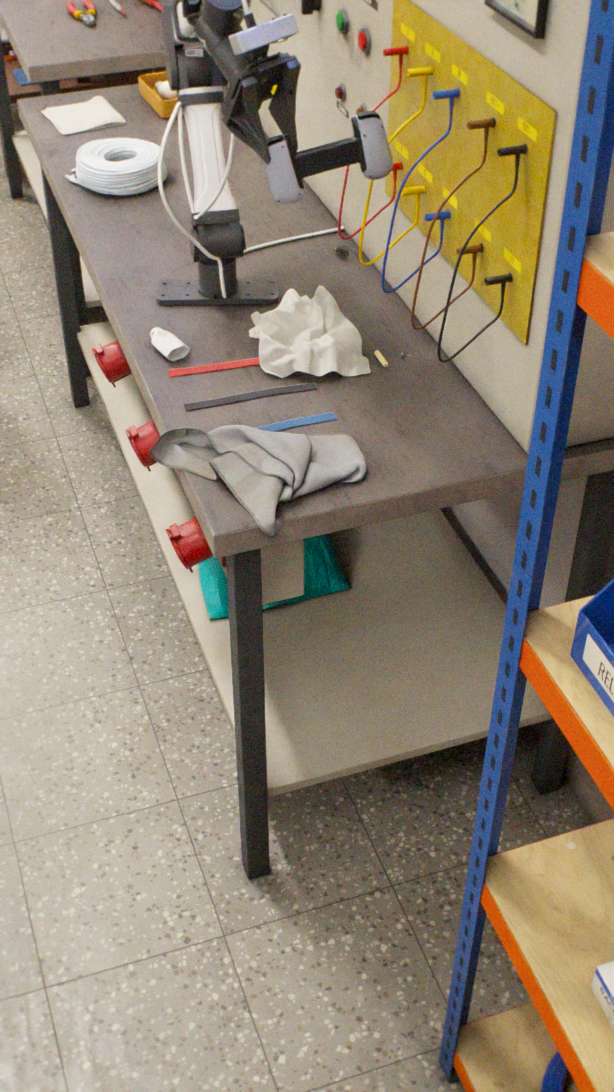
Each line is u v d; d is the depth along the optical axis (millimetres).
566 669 1238
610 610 1225
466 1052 1819
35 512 2929
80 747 2389
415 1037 1942
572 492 2081
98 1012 1972
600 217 1023
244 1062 1910
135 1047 1928
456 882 2161
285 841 2226
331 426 1809
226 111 1695
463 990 1712
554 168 1507
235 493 1676
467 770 2349
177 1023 1959
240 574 1708
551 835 2236
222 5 1607
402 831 2243
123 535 2866
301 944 2068
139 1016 1968
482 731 2135
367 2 1942
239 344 1979
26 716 2448
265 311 2057
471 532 2538
